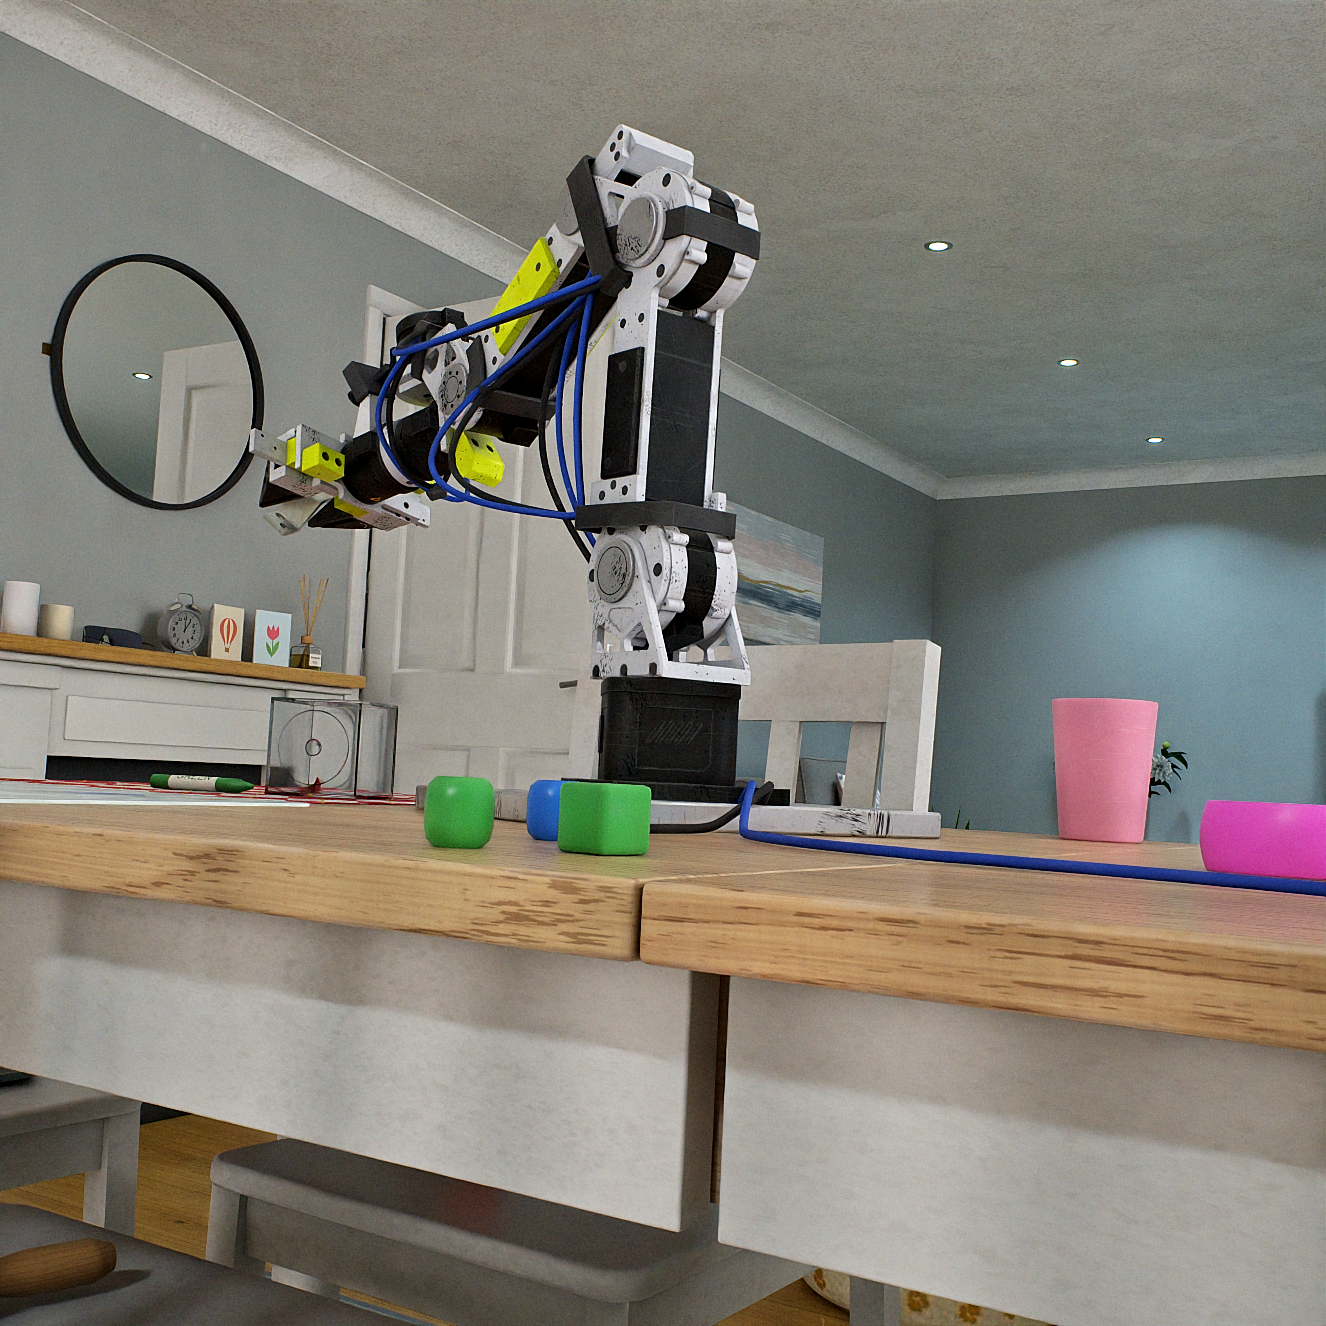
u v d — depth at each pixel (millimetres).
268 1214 1159
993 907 377
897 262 4493
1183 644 6915
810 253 4453
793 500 6275
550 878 432
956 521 7580
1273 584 6724
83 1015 623
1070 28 3079
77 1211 2472
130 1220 1406
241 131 3675
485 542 3845
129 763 3328
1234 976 329
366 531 4055
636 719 913
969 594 7508
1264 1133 372
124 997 610
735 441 5846
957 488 7573
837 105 3478
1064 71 3262
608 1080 479
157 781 1145
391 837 588
